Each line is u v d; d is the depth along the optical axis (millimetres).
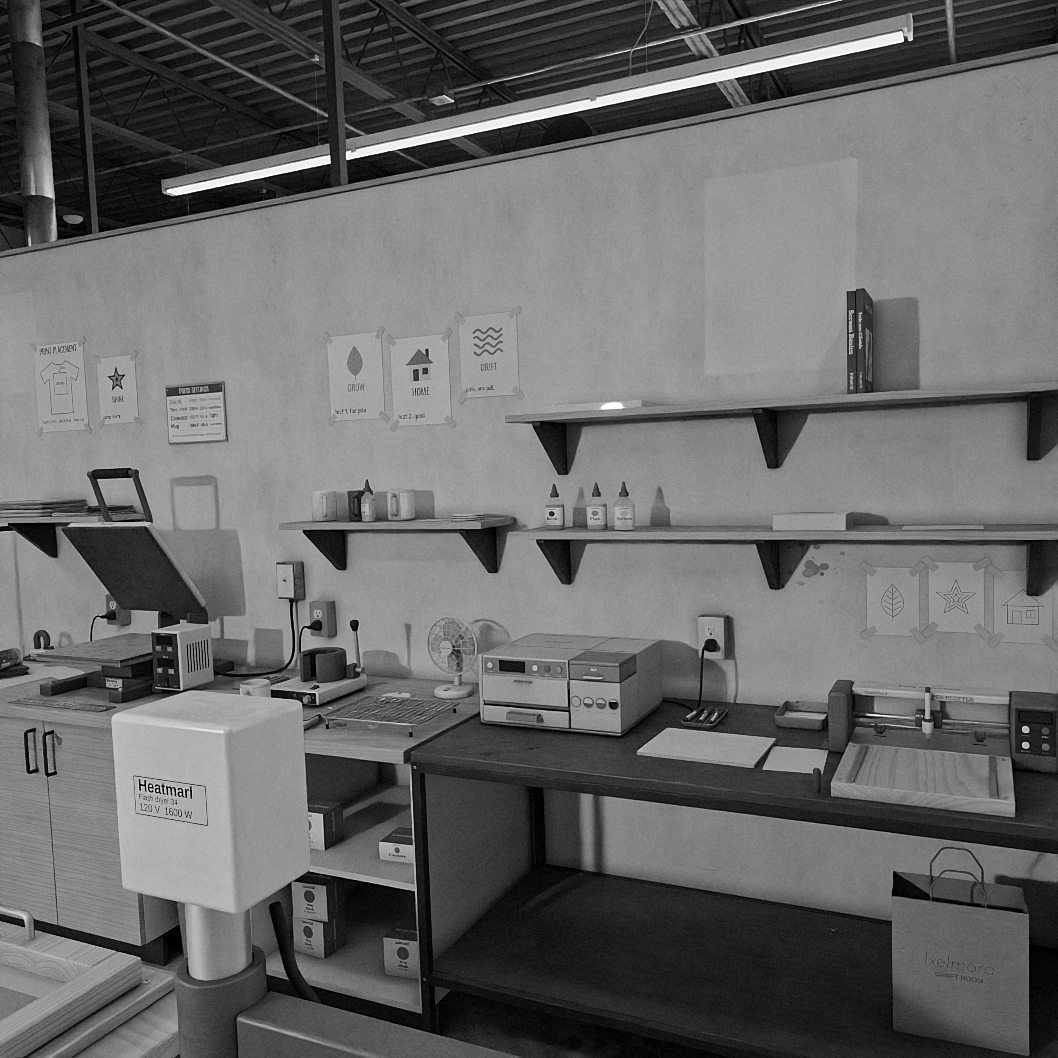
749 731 2379
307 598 3293
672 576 2716
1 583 3985
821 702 2564
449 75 5953
